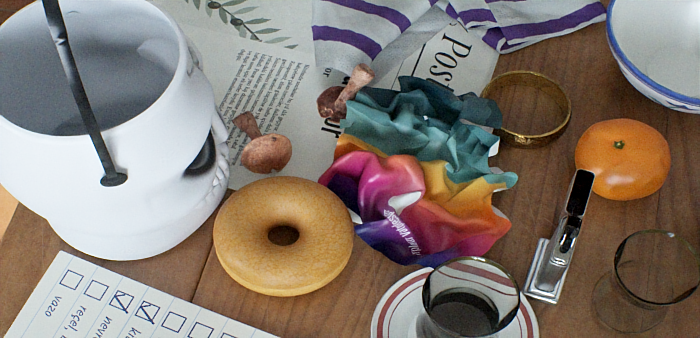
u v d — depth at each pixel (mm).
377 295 700
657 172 707
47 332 673
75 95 483
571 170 755
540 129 773
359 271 710
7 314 686
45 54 663
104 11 640
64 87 703
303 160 755
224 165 703
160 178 591
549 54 811
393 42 812
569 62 808
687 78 798
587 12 822
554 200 741
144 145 569
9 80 652
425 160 756
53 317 679
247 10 829
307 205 692
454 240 718
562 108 779
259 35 816
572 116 780
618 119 732
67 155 556
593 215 735
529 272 705
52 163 561
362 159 722
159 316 682
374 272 709
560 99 778
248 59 803
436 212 715
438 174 729
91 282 694
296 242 685
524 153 762
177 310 684
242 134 766
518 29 810
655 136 716
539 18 824
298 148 761
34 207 614
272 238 722
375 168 709
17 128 548
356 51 767
